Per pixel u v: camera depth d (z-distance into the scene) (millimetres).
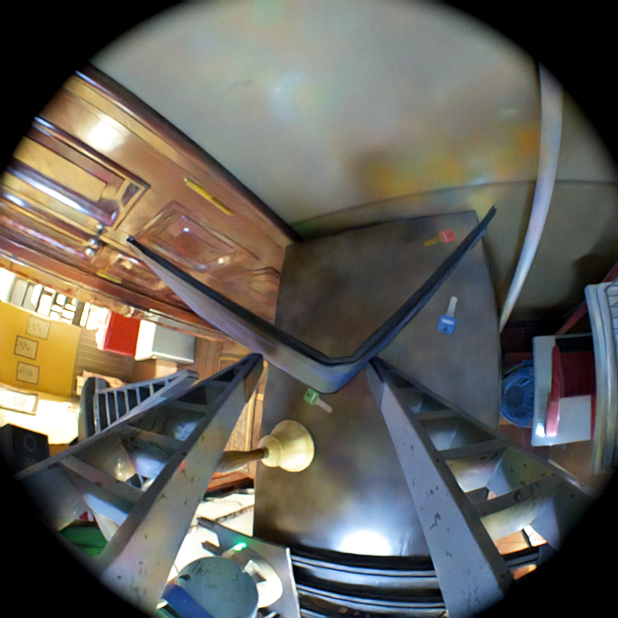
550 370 443
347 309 354
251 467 1419
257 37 120
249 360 95
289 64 152
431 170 265
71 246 520
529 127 147
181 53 122
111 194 341
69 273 624
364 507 250
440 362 265
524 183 227
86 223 411
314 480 297
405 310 63
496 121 162
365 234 376
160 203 375
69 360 2114
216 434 53
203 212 408
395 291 322
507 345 895
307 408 339
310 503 287
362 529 239
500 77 110
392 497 239
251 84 174
